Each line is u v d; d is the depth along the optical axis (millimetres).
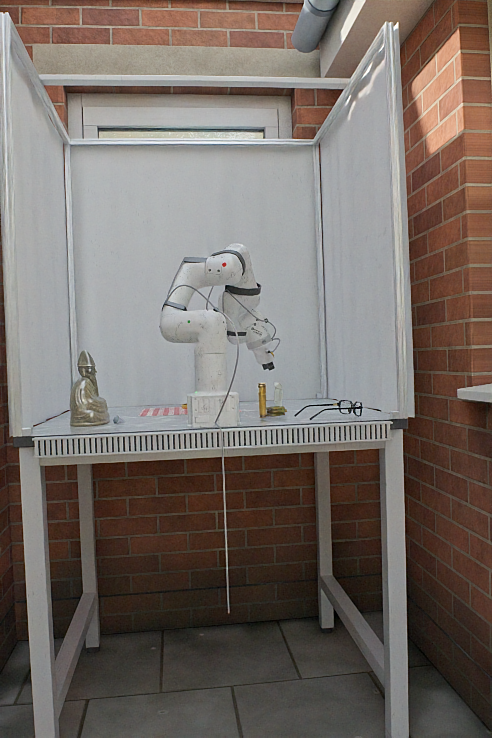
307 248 2264
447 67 1719
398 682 1478
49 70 2225
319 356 2282
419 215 1964
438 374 1870
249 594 2350
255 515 2349
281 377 2266
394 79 1444
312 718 1698
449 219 1754
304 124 2351
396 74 1468
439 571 1908
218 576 2335
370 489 2404
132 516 2291
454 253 1733
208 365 1455
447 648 1862
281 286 2262
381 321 1632
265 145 2228
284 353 2265
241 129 2426
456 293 1731
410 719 1672
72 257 2143
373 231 1706
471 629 1703
